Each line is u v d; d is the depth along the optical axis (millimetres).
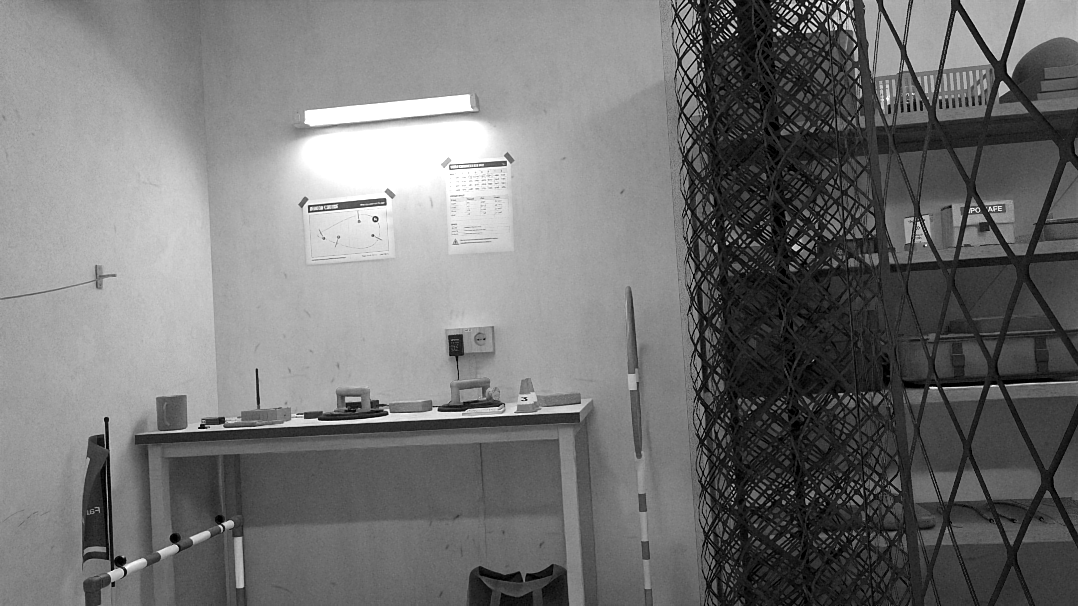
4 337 1969
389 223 2841
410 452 2807
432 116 2836
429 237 2823
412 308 2822
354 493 2826
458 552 2776
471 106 2755
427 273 2820
